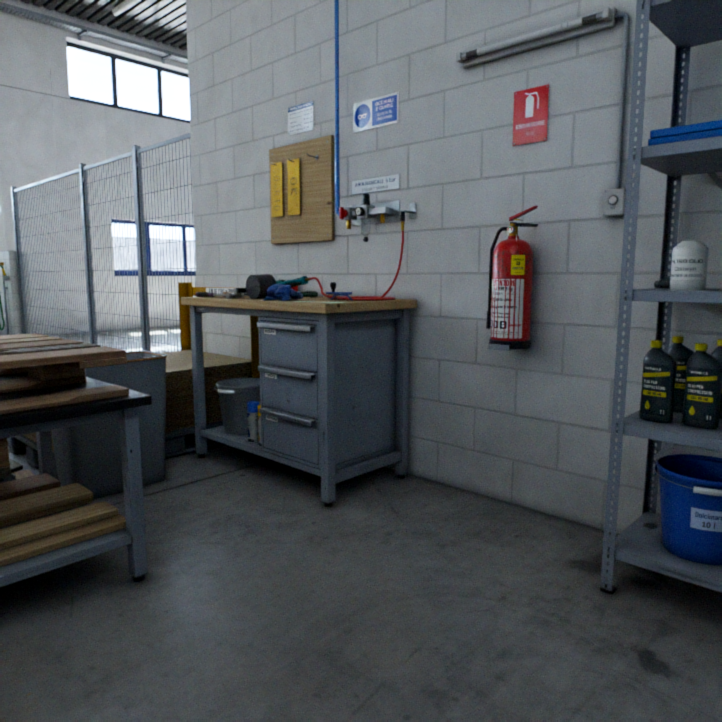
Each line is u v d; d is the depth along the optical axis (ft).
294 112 10.680
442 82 8.490
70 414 5.465
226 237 12.562
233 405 10.069
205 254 13.184
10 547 5.698
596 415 7.466
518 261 7.407
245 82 11.569
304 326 8.111
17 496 7.006
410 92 8.894
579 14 7.067
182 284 13.310
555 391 7.813
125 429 5.997
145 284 15.866
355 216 9.686
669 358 5.720
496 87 7.919
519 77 7.680
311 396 8.315
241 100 11.715
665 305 6.582
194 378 10.411
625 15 6.658
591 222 7.247
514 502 8.423
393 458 9.314
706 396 5.533
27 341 6.818
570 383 7.658
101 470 8.626
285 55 10.698
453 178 8.540
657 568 5.695
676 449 6.852
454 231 8.626
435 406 9.212
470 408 8.768
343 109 9.866
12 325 23.151
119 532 6.216
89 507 6.518
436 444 9.279
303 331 8.283
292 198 10.813
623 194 6.815
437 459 9.298
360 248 9.941
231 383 10.745
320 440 8.284
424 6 8.557
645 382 5.878
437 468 9.317
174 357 12.251
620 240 7.034
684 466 6.251
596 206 7.184
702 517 5.539
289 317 8.490
